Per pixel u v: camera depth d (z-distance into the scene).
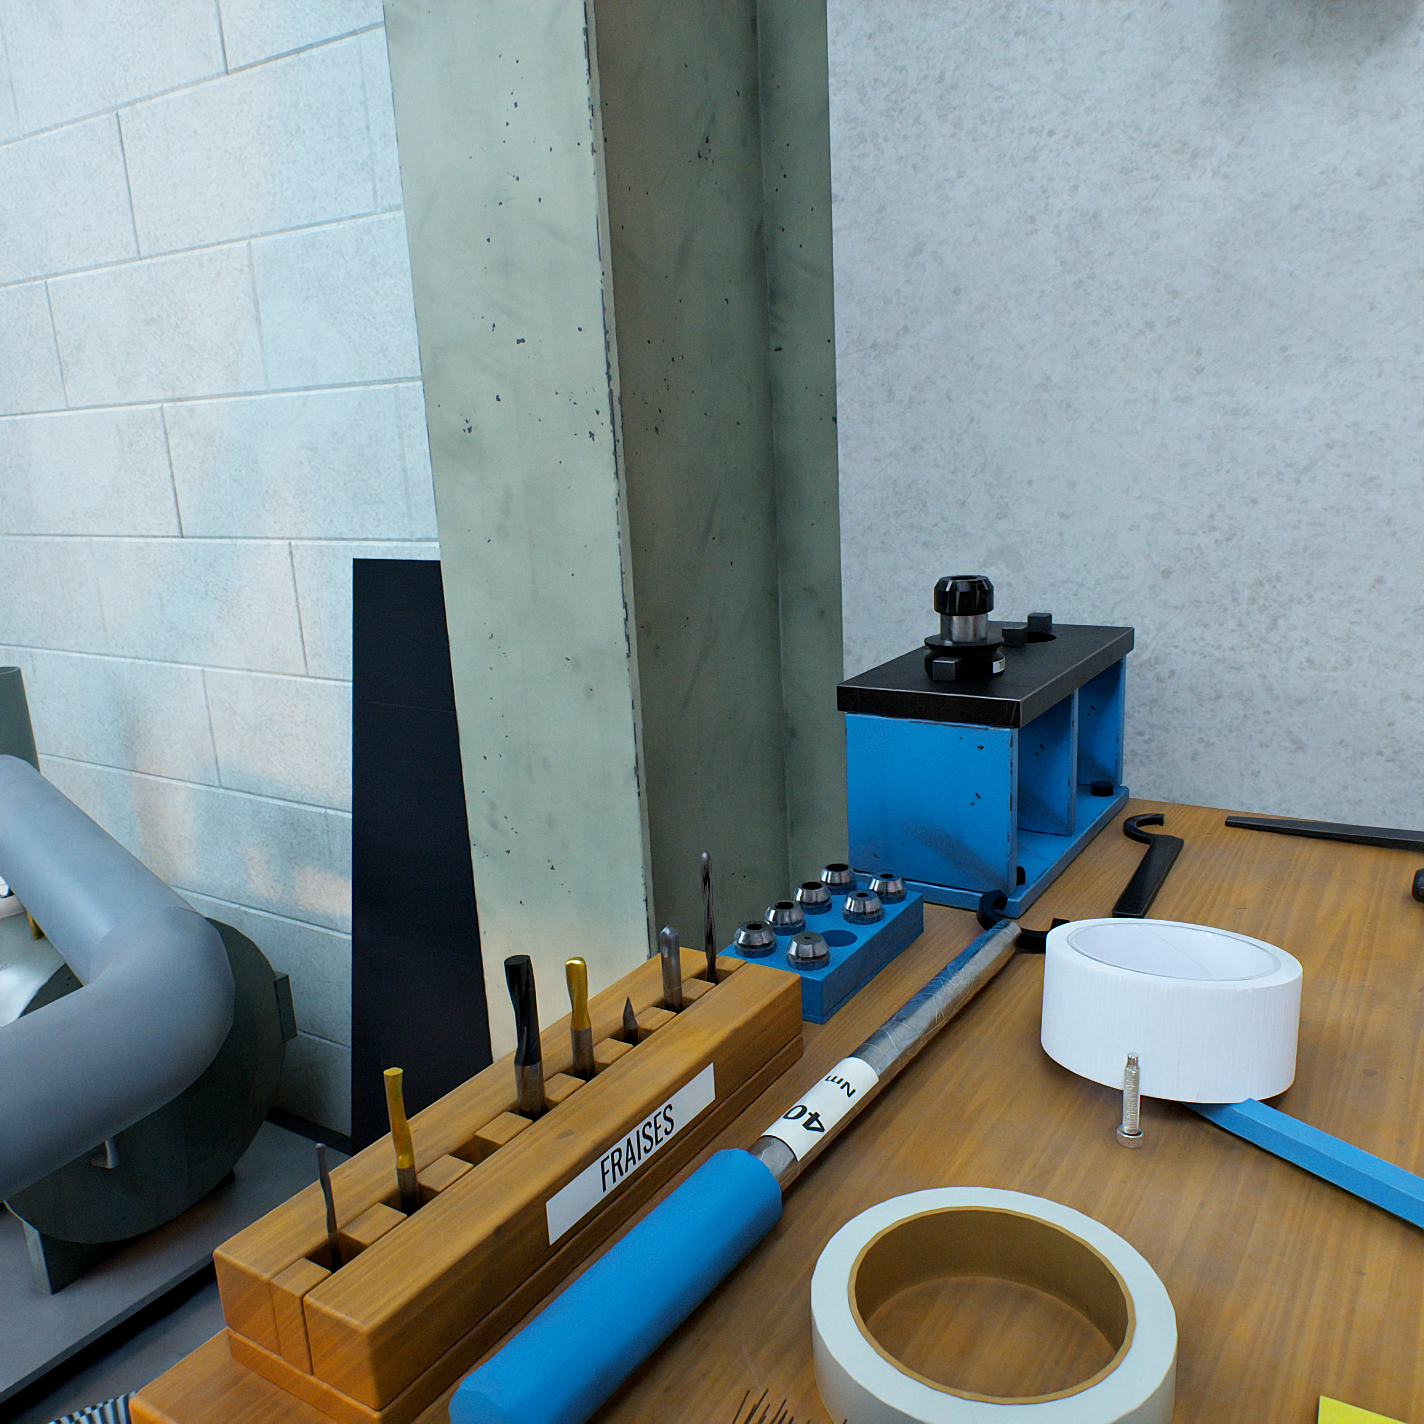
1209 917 0.664
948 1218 0.395
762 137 1.181
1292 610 0.803
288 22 1.498
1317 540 0.786
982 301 0.867
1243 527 0.808
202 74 1.603
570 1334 0.341
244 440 1.725
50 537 2.059
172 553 1.880
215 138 1.617
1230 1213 0.425
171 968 0.941
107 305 1.824
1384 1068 0.509
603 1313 0.350
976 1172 0.455
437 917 1.590
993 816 0.665
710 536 1.169
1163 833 0.794
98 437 1.914
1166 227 0.792
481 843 1.062
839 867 0.674
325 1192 0.363
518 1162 0.407
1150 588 0.850
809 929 0.619
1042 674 0.698
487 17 0.862
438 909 1.588
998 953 0.598
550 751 0.992
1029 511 0.884
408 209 0.942
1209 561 0.824
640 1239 0.378
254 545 1.767
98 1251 1.640
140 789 2.083
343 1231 0.377
